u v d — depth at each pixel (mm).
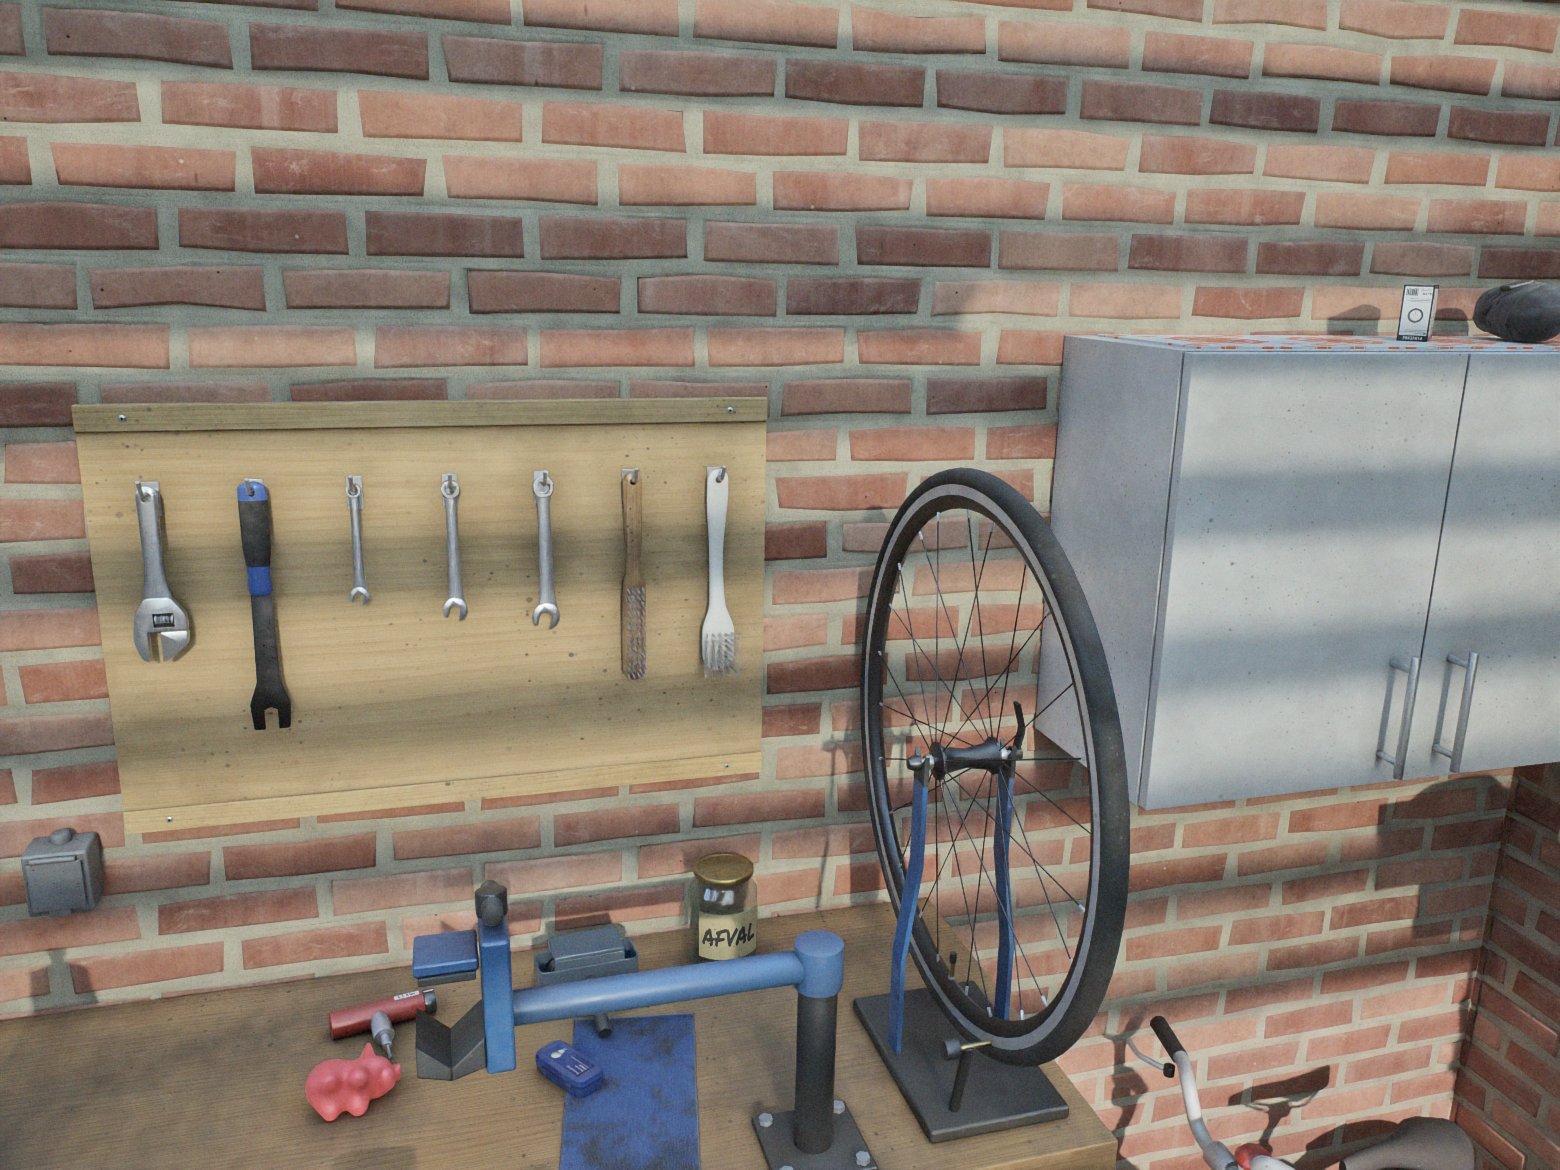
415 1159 1291
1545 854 2090
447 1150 1305
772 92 1496
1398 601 1582
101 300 1348
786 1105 1386
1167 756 1539
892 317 1615
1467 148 1798
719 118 1485
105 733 1463
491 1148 1309
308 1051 1462
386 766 1550
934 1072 1423
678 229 1506
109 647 1422
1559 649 1683
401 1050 1467
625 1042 1488
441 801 1578
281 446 1420
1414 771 1664
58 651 1429
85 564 1411
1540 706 1700
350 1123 1342
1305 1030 2152
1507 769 2131
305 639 1482
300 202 1383
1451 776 2098
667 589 1596
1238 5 1639
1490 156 1810
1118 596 1584
